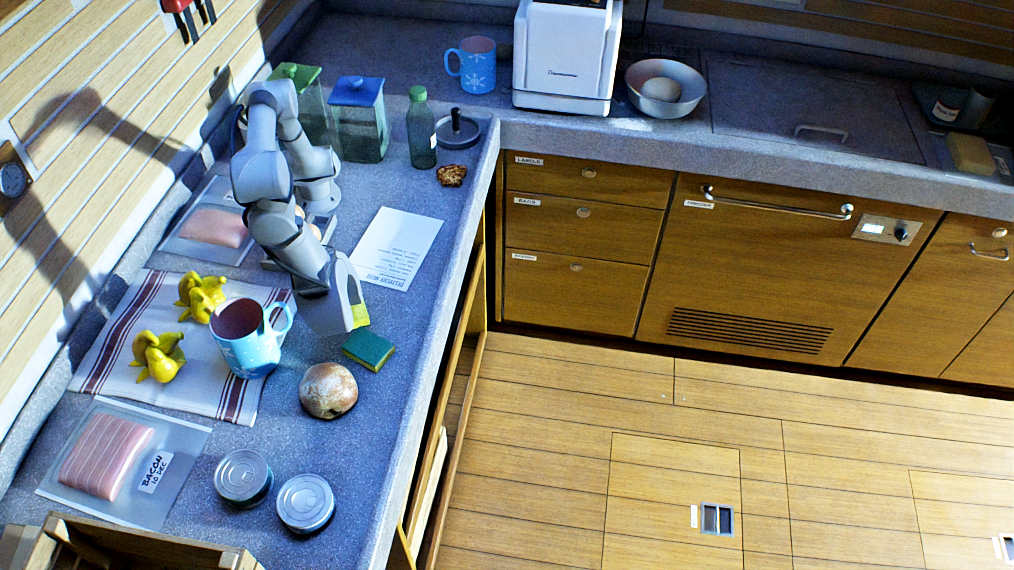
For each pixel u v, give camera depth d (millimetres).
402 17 2016
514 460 2058
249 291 1286
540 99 1657
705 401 2213
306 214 1401
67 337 1135
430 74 1805
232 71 1573
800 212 1661
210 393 1135
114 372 1154
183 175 1424
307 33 1936
